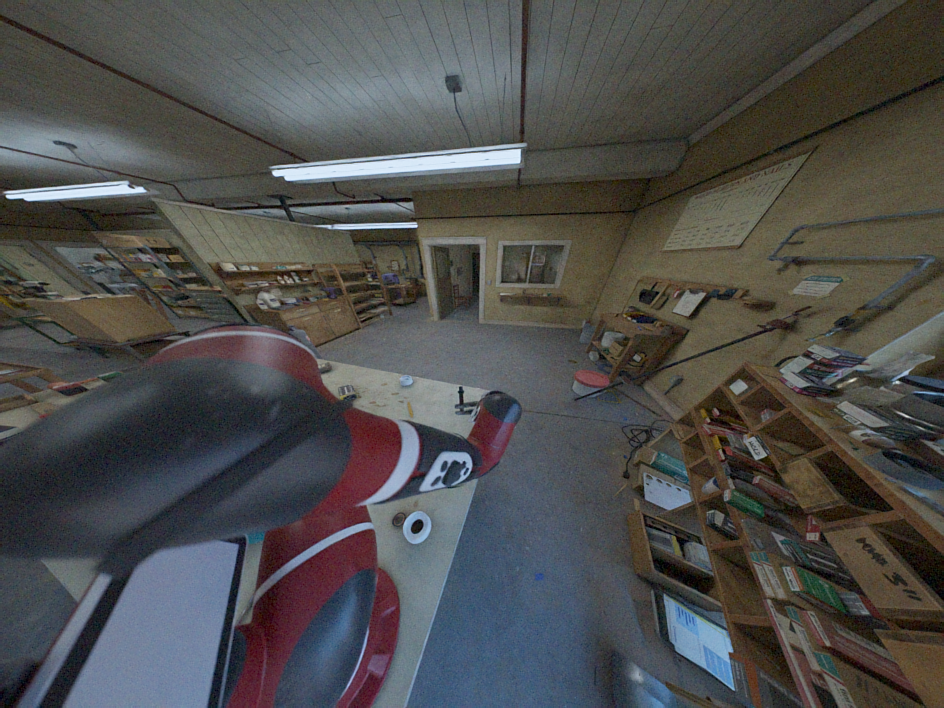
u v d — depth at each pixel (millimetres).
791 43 1132
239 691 172
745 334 1340
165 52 1194
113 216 5119
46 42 1142
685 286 1837
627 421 1745
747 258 1386
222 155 2367
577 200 2869
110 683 124
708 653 687
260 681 188
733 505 706
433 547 480
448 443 241
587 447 1500
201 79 1372
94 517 65
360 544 278
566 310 3933
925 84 789
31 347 3168
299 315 2833
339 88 1439
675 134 1946
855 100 1004
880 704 353
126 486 68
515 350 3125
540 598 827
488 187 2953
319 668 197
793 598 483
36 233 4330
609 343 2624
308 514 120
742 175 1471
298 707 187
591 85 1408
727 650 693
